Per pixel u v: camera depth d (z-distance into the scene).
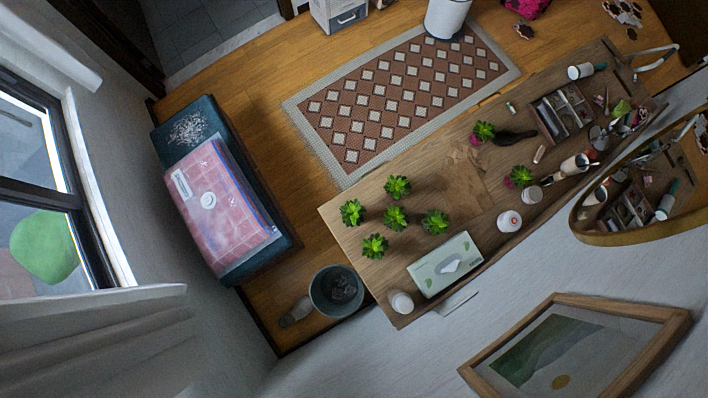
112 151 1.197
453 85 2.000
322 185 1.899
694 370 0.186
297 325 1.780
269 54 2.031
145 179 1.396
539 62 2.048
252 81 1.999
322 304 1.636
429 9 1.883
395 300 0.877
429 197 1.079
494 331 0.564
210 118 1.477
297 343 1.764
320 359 1.177
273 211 1.429
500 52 2.049
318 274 1.585
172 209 1.530
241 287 1.808
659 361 0.223
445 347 0.639
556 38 2.088
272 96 1.983
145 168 1.454
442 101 1.982
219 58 2.029
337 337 1.397
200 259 1.530
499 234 1.062
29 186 0.671
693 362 0.194
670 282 0.310
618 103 1.149
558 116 1.125
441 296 0.965
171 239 1.347
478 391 0.387
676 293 0.285
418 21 2.079
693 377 0.181
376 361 0.811
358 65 2.015
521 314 0.553
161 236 1.271
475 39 2.060
